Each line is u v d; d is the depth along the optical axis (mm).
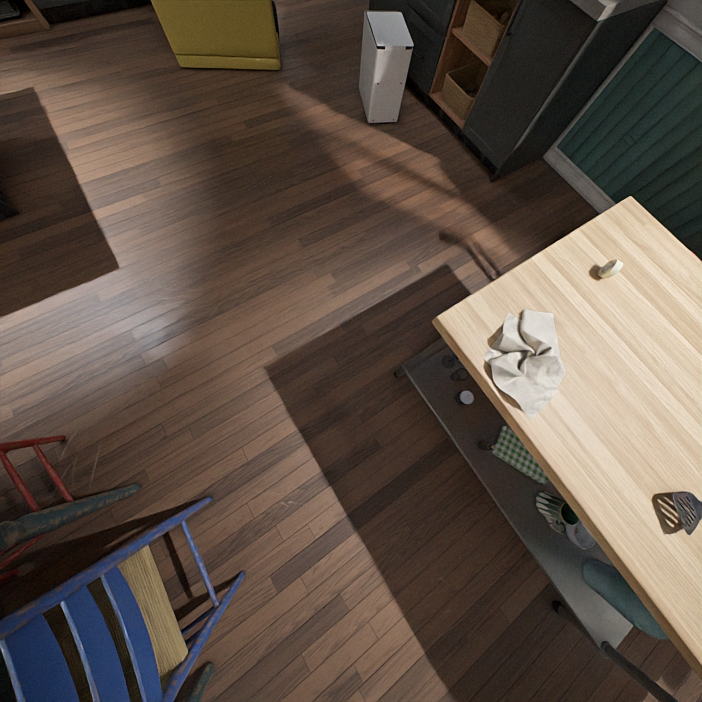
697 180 1570
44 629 504
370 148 2030
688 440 658
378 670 1129
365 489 1330
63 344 1407
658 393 689
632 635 1248
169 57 2130
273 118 2033
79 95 1928
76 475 1239
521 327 697
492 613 1224
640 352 720
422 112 2205
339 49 2355
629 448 638
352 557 1241
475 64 2039
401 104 2211
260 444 1348
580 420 648
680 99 1477
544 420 640
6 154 1724
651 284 793
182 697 1052
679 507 581
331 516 1282
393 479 1356
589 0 1184
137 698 727
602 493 602
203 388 1404
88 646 555
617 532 580
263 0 1819
